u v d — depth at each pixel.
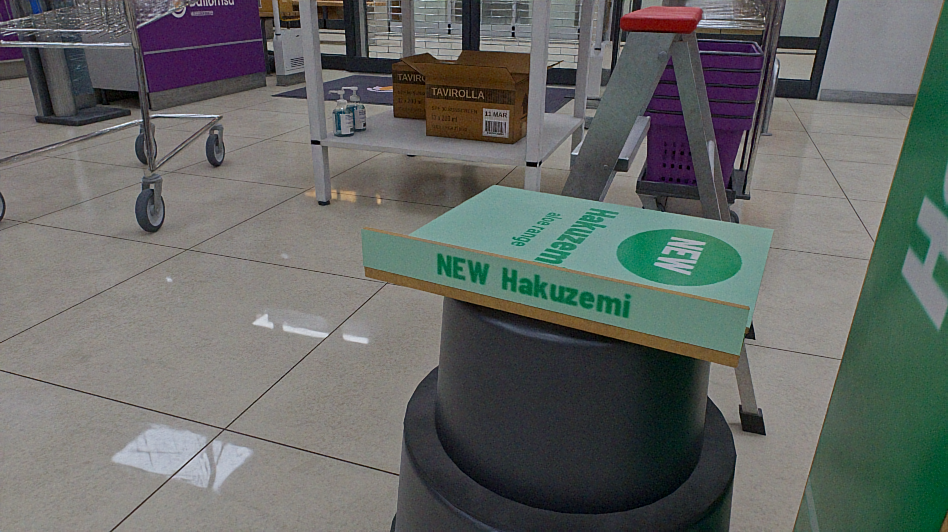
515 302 0.553
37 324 1.369
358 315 1.426
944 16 0.532
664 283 0.576
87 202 2.110
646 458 0.598
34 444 1.019
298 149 2.807
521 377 0.575
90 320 1.388
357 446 1.026
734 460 0.677
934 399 0.440
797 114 3.755
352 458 1.000
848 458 0.607
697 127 0.923
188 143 2.162
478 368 0.605
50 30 1.712
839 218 2.074
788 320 1.435
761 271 0.603
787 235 1.925
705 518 0.618
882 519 0.500
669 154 1.877
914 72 4.003
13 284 1.544
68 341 1.307
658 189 1.910
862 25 4.000
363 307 1.462
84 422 1.071
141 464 0.981
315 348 1.296
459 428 0.648
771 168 2.631
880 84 4.085
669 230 0.700
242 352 1.278
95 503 0.907
